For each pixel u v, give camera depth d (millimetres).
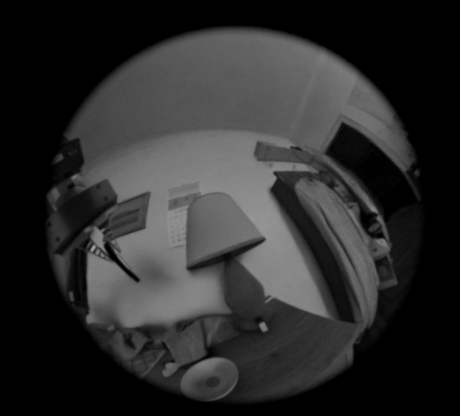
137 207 452
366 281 199
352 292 184
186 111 955
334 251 293
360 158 1397
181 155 853
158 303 248
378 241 312
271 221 551
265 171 845
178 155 851
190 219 252
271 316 169
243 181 709
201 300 300
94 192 53
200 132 1341
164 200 526
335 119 827
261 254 442
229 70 520
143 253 346
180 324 165
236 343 113
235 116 1313
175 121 1020
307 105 1112
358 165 1655
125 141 785
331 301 303
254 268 403
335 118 814
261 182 737
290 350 56
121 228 361
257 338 115
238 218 241
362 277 202
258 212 572
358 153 1480
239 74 603
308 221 451
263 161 957
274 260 432
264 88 871
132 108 462
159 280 305
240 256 425
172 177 647
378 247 285
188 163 771
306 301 320
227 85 758
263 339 106
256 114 1356
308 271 410
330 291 339
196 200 279
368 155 1170
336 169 882
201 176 684
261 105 1191
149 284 281
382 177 952
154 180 612
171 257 371
